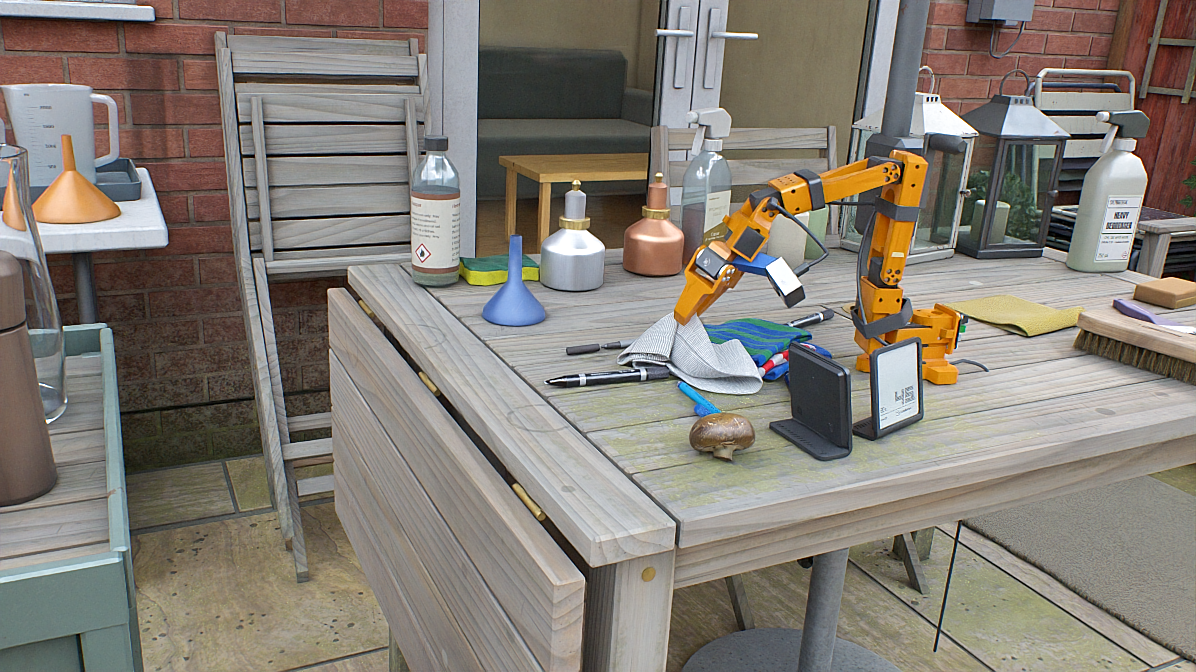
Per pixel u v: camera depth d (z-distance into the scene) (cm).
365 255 224.5
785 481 88.0
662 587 86.4
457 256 139.8
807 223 158.4
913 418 100.6
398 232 227.1
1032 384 115.5
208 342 236.7
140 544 207.1
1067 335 134.6
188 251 228.2
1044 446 98.8
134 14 204.8
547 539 82.6
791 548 94.9
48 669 57.3
